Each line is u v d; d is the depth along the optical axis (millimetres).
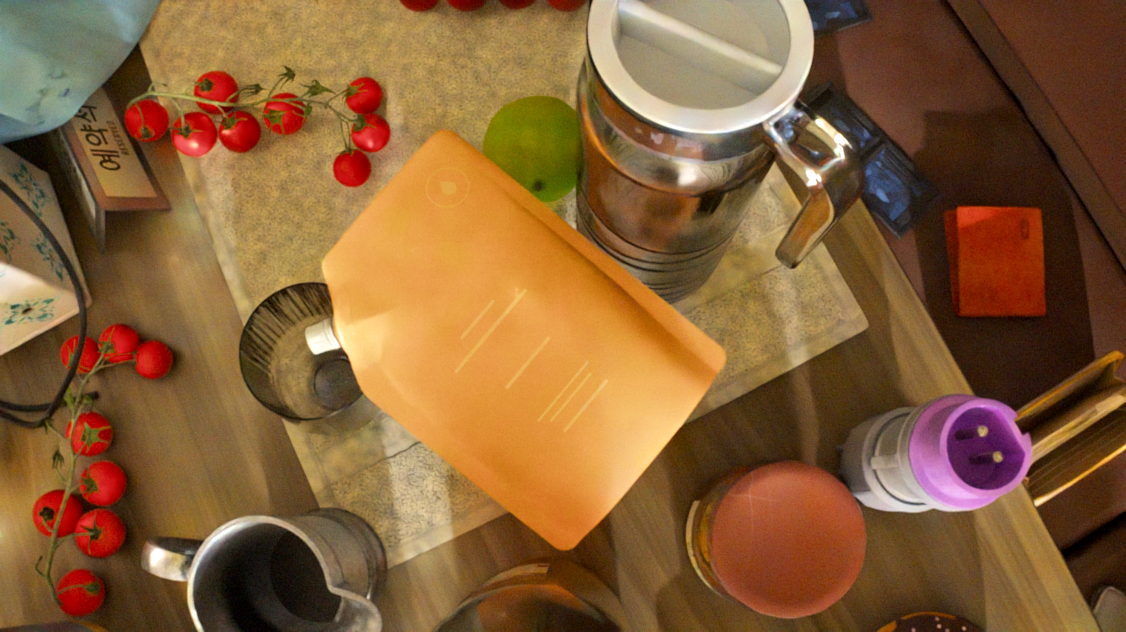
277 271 573
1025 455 383
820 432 549
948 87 899
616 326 444
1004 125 888
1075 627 518
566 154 526
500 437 437
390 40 612
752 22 339
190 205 589
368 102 578
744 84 329
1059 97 788
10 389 560
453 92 601
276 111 567
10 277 486
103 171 556
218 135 576
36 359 564
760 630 521
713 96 332
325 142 594
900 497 466
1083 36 721
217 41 614
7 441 551
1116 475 802
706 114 306
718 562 426
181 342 566
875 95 897
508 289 446
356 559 480
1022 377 826
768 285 567
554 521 448
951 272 847
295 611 506
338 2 620
